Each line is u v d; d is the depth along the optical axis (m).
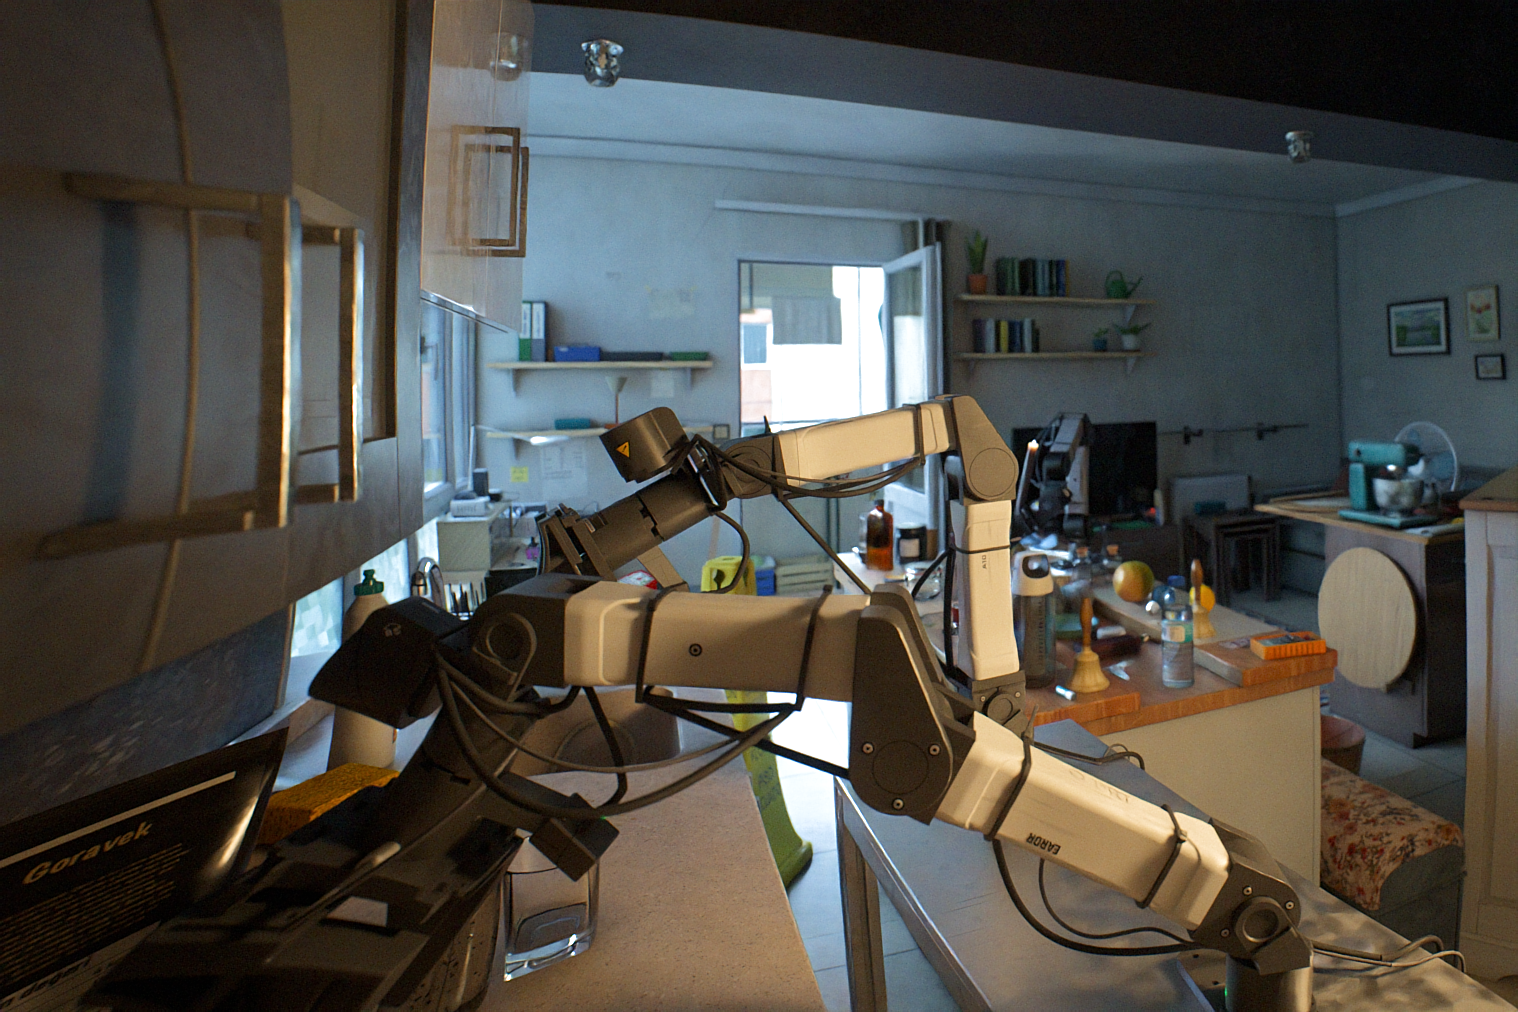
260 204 0.340
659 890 0.829
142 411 0.345
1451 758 3.118
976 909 0.778
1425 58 2.449
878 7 1.756
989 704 0.972
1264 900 0.569
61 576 0.328
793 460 0.894
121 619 0.349
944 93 2.066
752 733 0.517
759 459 0.872
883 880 0.896
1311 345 6.324
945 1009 1.844
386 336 0.616
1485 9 2.576
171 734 1.046
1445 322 5.554
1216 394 5.936
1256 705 1.735
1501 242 5.215
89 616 0.339
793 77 1.937
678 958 0.722
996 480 0.981
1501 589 1.917
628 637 0.533
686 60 1.809
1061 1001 0.643
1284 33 2.223
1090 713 1.540
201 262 0.371
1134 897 0.573
